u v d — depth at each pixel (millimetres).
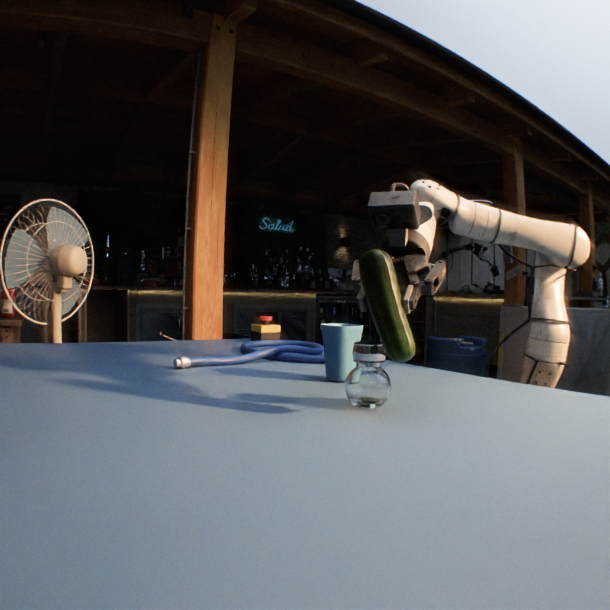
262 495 315
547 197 5701
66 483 298
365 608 180
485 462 373
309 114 4021
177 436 443
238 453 404
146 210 4912
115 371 776
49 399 539
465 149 4452
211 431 467
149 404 564
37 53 2445
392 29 2010
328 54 2200
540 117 2887
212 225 1884
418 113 2621
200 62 1912
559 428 454
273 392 670
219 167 1891
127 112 3745
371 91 2369
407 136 4115
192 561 219
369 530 262
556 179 3756
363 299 568
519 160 3271
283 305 5021
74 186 4482
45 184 4298
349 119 3609
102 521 250
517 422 493
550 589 172
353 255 6611
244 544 243
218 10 1940
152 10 1667
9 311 1870
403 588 195
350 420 525
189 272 1898
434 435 461
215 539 246
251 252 5665
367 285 550
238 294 4719
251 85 3293
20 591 157
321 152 5030
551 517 252
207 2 1918
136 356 968
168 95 3420
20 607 145
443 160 4721
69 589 170
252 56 1982
